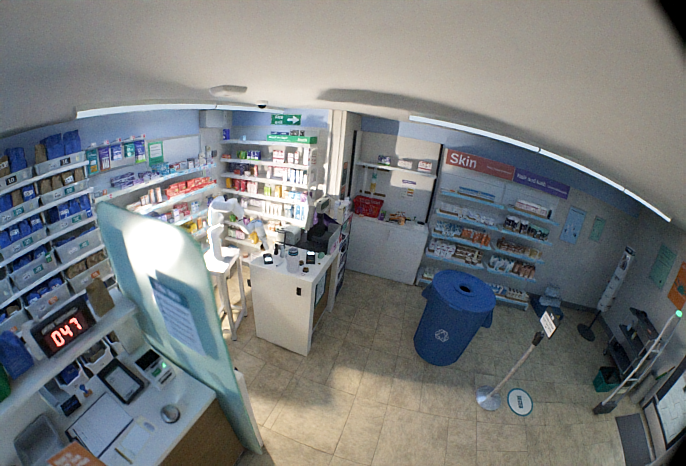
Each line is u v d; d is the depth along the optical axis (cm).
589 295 256.5
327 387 200.4
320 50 53.4
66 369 121.9
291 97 164.4
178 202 261.1
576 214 236.2
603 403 98.9
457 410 169.1
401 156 326.8
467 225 321.7
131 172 187.3
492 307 179.9
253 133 304.4
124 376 81.4
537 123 74.1
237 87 110.6
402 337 259.5
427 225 338.3
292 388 197.3
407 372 215.1
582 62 16.2
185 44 42.1
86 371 149.5
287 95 153.3
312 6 28.8
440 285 210.7
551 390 159.2
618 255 206.7
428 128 297.0
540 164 243.8
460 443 138.3
